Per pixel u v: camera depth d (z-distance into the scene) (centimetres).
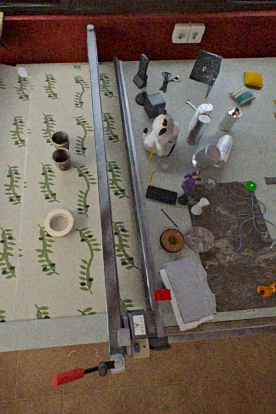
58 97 126.7
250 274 91.4
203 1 125.8
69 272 89.6
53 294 86.2
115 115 122.6
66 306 84.7
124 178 107.2
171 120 99.0
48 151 112.1
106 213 82.0
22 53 139.1
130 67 138.7
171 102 128.0
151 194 103.7
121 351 65.3
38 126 118.1
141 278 89.4
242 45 145.4
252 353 156.6
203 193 105.4
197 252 94.5
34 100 125.3
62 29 128.8
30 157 110.5
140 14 126.6
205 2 126.3
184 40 135.7
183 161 112.3
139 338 64.9
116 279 71.9
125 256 92.8
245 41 143.2
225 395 146.9
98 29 130.2
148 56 147.2
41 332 81.4
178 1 124.9
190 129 116.5
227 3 126.7
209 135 119.3
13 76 132.1
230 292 88.4
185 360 153.9
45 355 152.8
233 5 127.8
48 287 87.2
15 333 81.1
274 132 121.3
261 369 153.0
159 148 106.1
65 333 81.5
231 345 158.1
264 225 99.9
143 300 86.2
